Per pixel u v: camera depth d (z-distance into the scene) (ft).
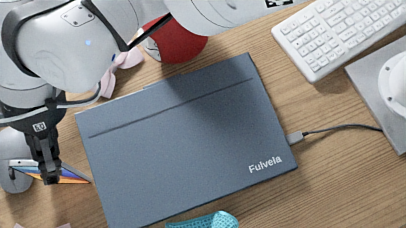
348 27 2.856
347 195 2.630
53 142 1.912
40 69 1.440
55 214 2.624
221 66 2.782
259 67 2.854
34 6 1.441
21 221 2.615
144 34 1.590
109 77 2.796
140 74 2.852
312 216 2.601
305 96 2.798
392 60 2.774
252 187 2.651
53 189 2.663
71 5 1.457
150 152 2.642
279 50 2.884
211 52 2.886
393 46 2.834
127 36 1.573
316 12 2.902
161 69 2.860
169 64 2.868
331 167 2.676
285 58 2.868
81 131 2.682
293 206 2.618
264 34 2.916
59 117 1.871
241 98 2.725
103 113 2.711
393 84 2.663
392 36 2.900
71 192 2.657
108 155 2.641
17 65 1.475
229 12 1.139
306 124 2.750
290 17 2.898
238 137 2.660
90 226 2.603
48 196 2.652
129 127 2.685
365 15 2.860
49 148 1.894
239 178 2.594
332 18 2.862
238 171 2.605
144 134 2.672
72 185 2.668
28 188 2.667
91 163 2.629
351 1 2.915
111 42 1.482
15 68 1.593
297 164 2.619
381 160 2.683
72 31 1.388
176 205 2.558
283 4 1.103
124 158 2.635
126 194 2.578
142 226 2.530
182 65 2.865
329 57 2.778
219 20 1.171
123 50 1.521
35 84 1.670
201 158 2.629
